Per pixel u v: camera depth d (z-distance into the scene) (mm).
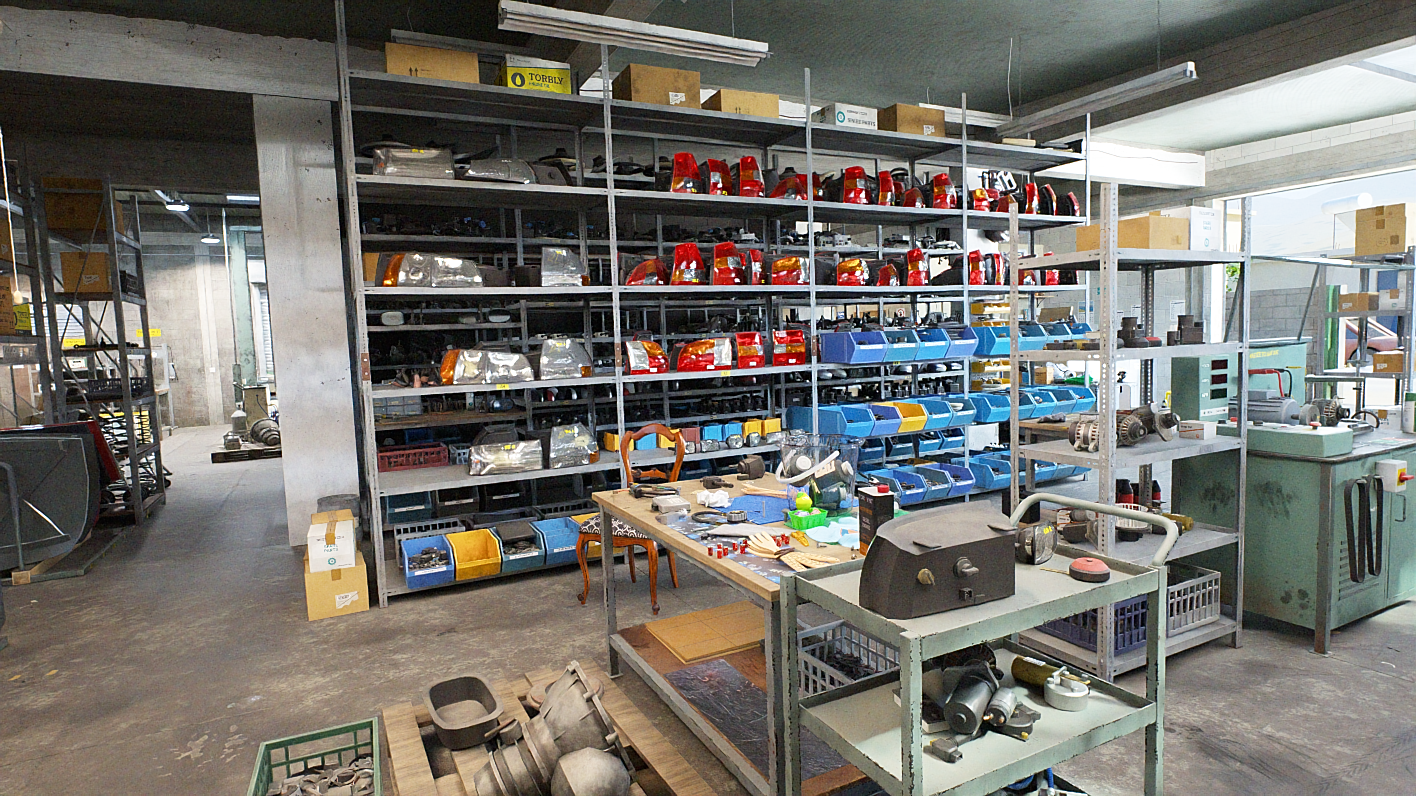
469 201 4805
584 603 4070
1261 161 9682
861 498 2126
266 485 8095
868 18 5370
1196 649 3228
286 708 3002
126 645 3719
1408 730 2535
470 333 10153
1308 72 5616
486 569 4287
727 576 2078
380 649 3561
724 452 5058
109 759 2662
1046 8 5249
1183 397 3549
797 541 2307
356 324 4551
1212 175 10231
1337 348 11745
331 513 4477
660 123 5120
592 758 1929
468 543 4573
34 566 4895
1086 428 2963
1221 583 3475
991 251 8563
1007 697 1703
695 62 6230
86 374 14299
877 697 1905
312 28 5311
